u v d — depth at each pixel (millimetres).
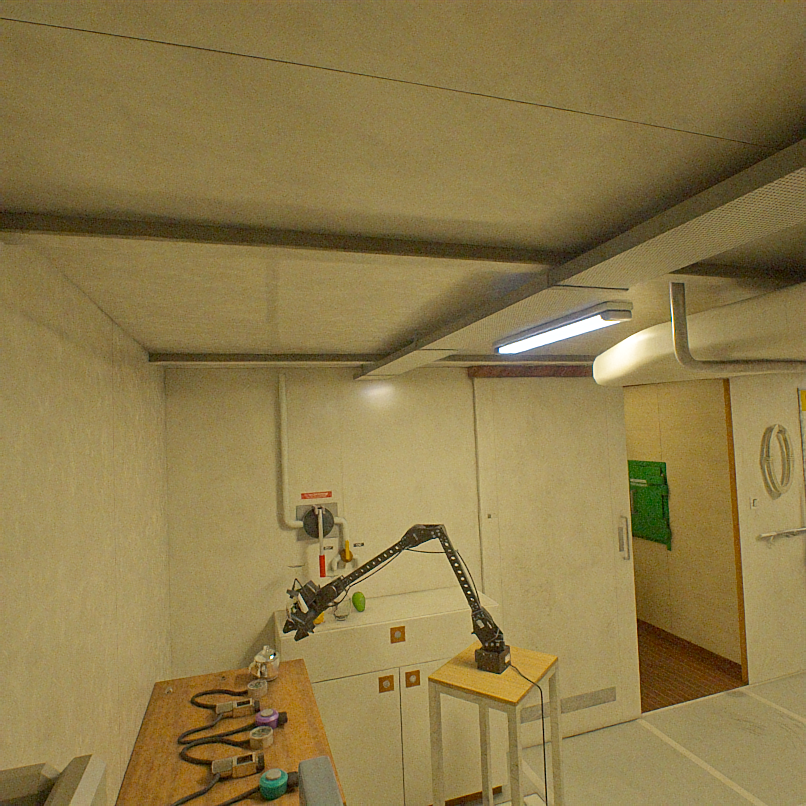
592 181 690
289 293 1188
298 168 626
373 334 1744
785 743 2675
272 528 2469
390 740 2217
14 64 428
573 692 2853
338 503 2570
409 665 2266
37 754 786
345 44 426
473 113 529
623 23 413
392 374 2417
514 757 1611
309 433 2549
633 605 3006
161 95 479
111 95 475
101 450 1226
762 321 1008
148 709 1662
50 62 428
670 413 3954
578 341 2077
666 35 427
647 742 2753
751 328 1033
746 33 427
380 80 472
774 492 3451
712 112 540
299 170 630
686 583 3840
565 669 2847
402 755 2237
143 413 1793
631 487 4340
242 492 2438
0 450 700
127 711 1407
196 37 410
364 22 403
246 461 2452
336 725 2154
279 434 2506
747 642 3304
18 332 768
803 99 521
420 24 407
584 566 2922
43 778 143
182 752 1410
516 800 1604
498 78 476
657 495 4069
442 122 542
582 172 664
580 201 752
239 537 2422
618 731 2866
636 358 1391
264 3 380
